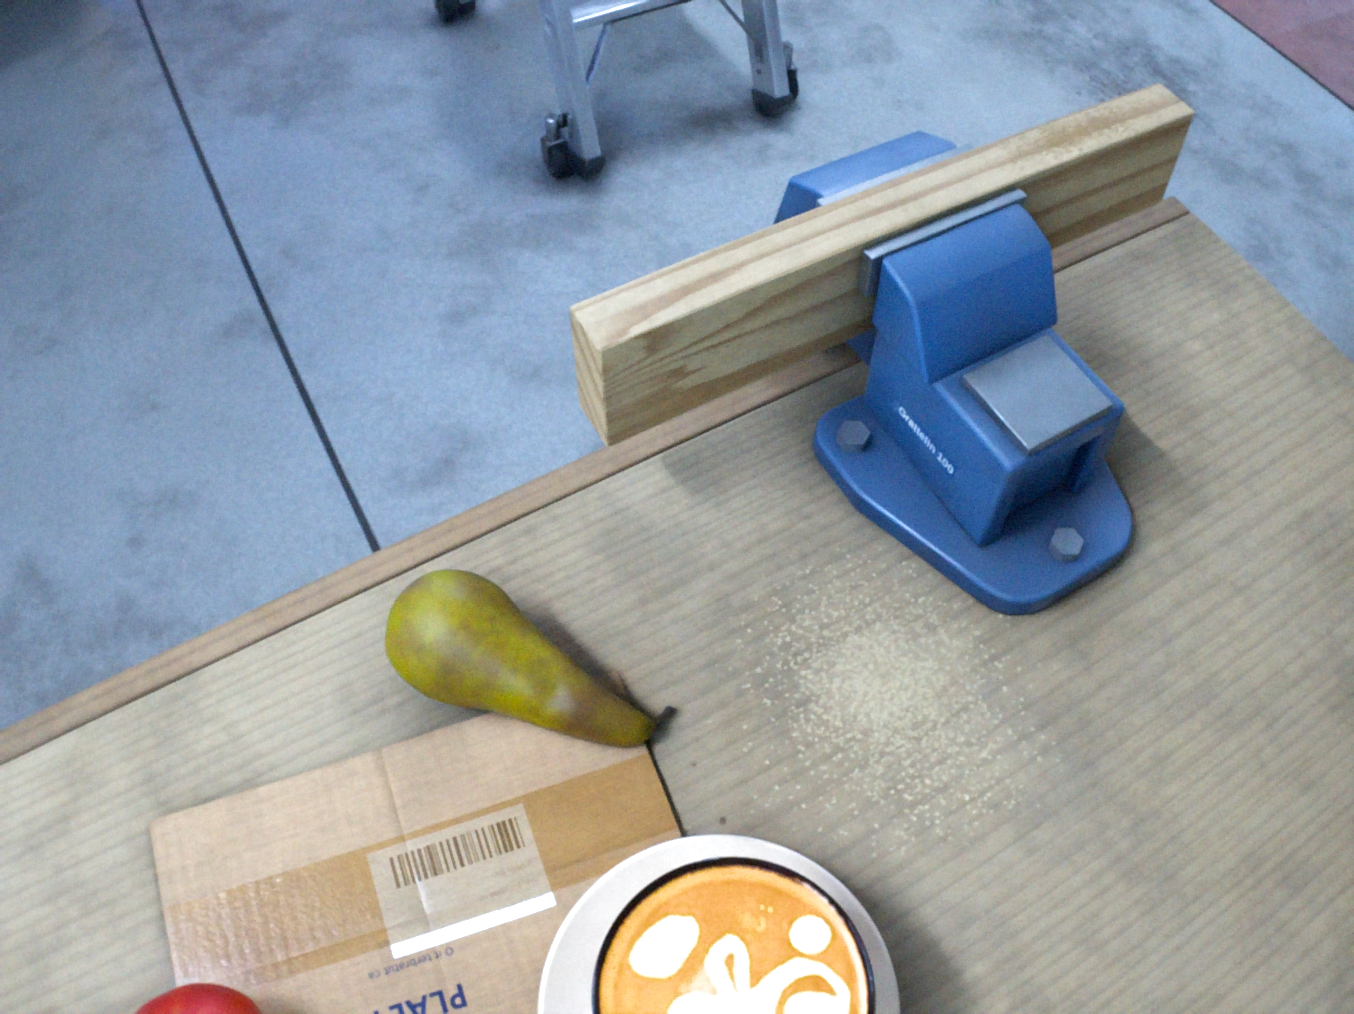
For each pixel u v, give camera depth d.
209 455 1.729
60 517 1.659
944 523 0.598
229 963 0.474
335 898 0.494
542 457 1.733
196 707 0.549
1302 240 2.053
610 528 0.613
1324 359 0.692
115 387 1.805
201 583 1.601
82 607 1.573
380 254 1.975
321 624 0.578
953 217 0.564
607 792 0.526
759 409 0.660
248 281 1.940
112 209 2.055
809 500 0.625
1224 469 0.641
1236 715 0.554
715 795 0.531
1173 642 0.578
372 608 0.584
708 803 0.529
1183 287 0.724
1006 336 0.574
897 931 0.495
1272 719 0.553
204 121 2.201
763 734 0.549
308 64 2.306
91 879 0.497
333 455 1.735
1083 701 0.559
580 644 0.574
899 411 0.605
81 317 1.895
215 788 0.526
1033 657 0.573
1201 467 0.642
